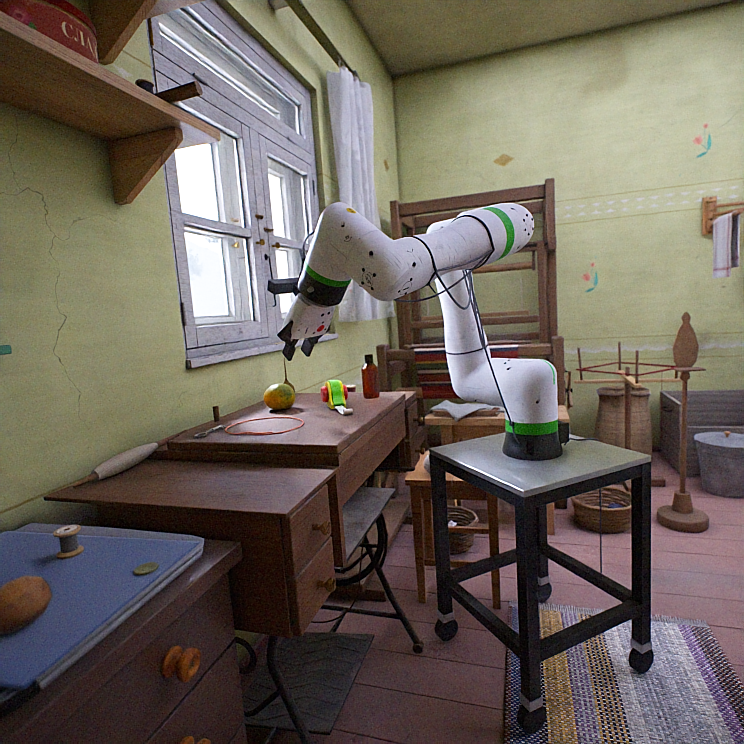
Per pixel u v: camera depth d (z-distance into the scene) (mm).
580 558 1873
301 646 1329
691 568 1755
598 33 2836
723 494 2321
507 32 2783
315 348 1942
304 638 1362
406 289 892
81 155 938
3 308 790
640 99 2819
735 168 2729
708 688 1219
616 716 1163
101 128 929
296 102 1937
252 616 721
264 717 1098
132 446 1037
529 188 2595
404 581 1799
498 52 3000
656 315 2949
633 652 1278
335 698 1116
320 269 949
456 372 1369
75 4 935
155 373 1107
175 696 573
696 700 1186
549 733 1124
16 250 813
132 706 512
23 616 477
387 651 1438
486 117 3082
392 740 1140
